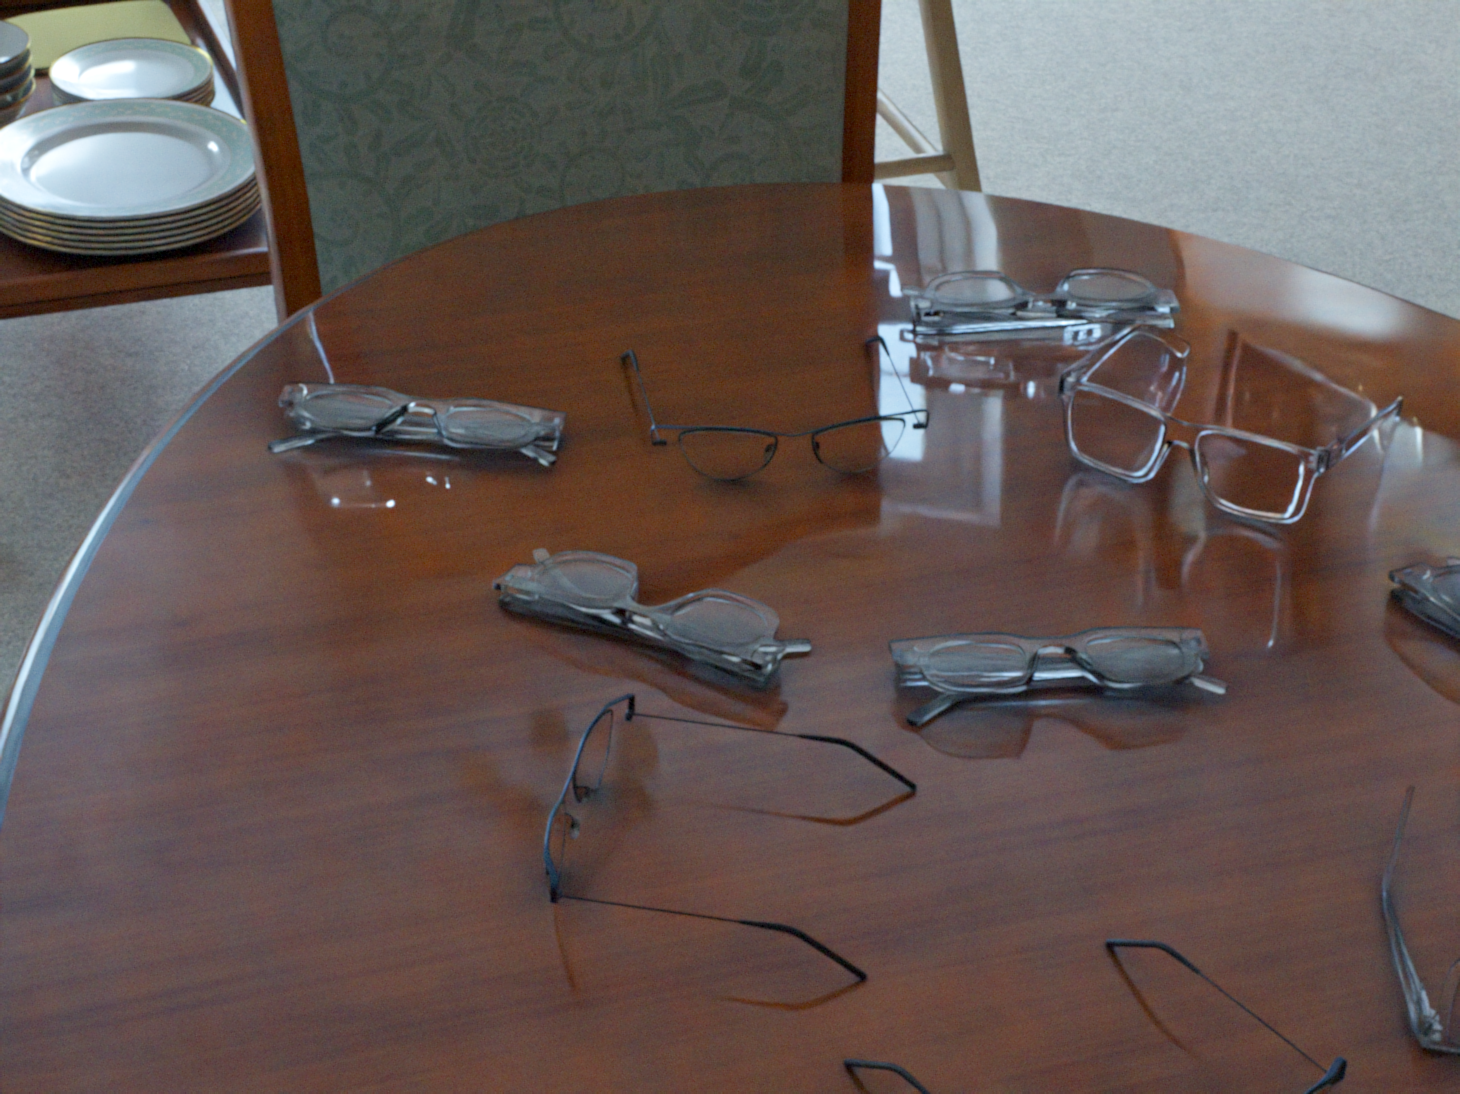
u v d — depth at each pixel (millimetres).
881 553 1568
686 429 1668
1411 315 1797
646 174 2040
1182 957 1274
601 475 1626
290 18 1959
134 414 3199
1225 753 1431
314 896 1329
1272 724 1451
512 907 1325
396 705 1448
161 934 1305
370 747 1420
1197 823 1386
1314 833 1382
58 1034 1251
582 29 2001
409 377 1708
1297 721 1454
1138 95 3928
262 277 2992
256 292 3429
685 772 1409
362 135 1981
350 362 1721
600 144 2025
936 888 1343
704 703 1455
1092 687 1473
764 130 2057
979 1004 1280
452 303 1782
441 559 1554
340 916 1318
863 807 1390
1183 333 1772
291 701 1449
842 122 2091
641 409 1685
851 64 2082
